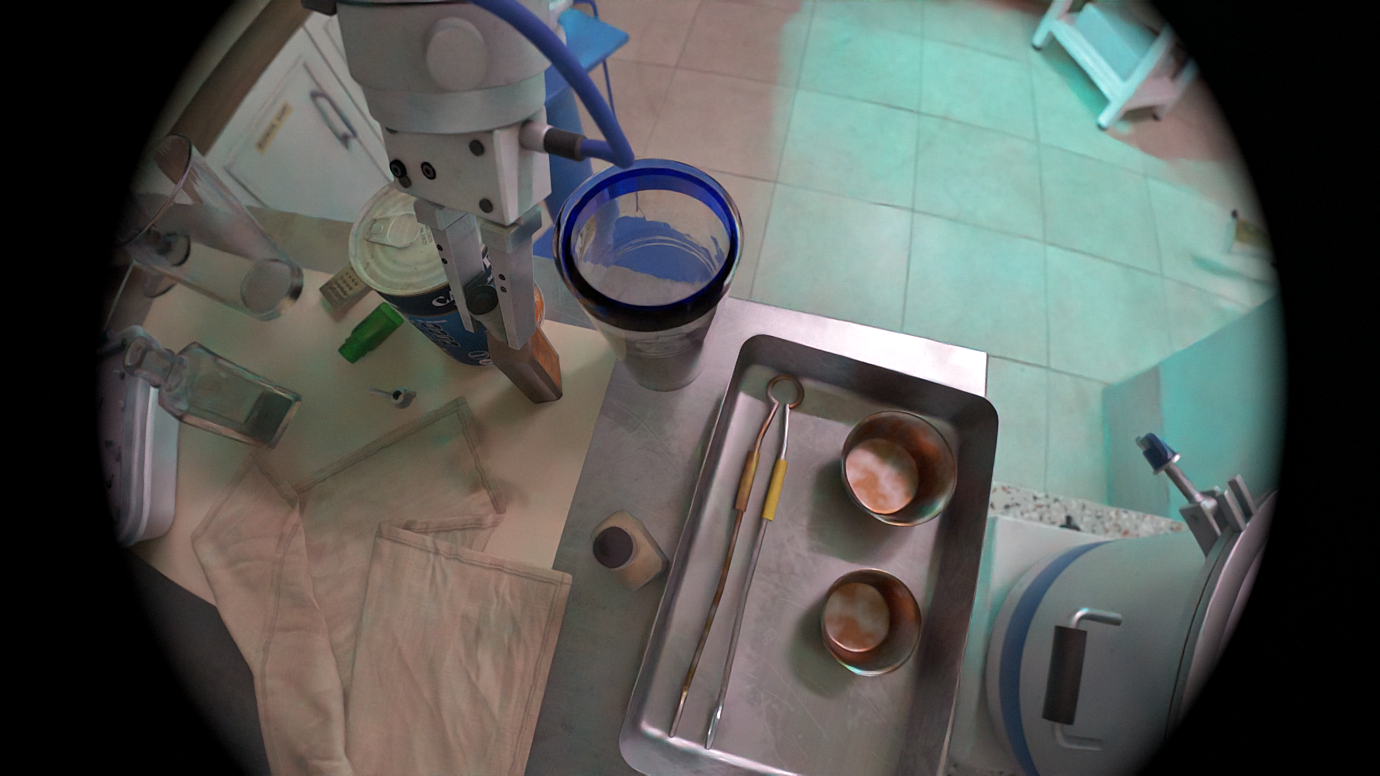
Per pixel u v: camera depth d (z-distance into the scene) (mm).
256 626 311
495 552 335
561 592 326
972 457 330
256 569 324
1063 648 359
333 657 306
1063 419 1243
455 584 321
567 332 387
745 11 1750
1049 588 498
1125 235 1430
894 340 384
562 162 859
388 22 142
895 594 305
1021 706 460
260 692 295
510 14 137
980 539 291
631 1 1776
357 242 287
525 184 209
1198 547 357
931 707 277
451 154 194
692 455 357
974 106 1595
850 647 310
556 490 348
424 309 290
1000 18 1761
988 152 1529
